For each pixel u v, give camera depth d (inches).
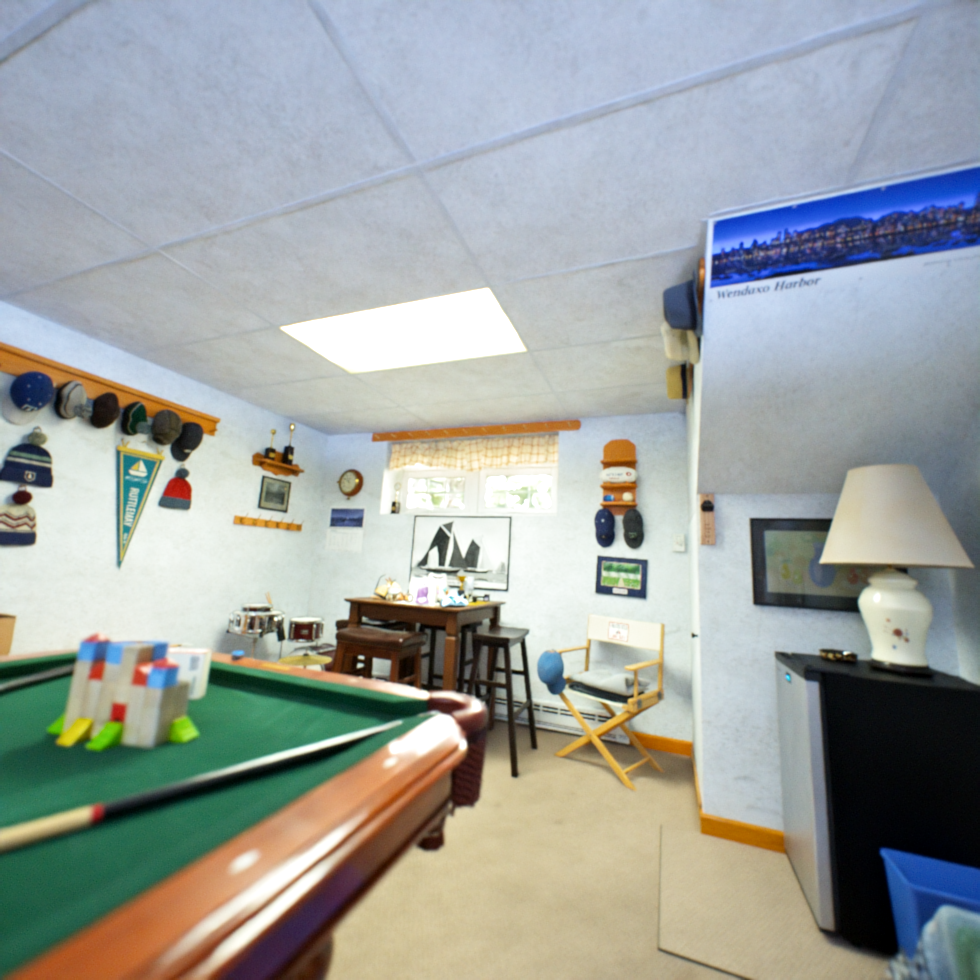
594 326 86.02
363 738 34.76
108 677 34.44
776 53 39.80
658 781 97.27
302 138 50.49
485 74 42.89
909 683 57.21
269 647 147.21
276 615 127.97
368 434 167.19
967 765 53.93
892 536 62.03
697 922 57.91
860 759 57.56
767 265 60.22
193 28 40.40
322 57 42.17
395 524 155.84
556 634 129.39
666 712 115.83
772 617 80.38
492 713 122.24
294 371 114.98
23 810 24.42
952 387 64.07
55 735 34.07
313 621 135.94
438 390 122.32
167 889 17.22
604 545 127.98
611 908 59.82
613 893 62.63
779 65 40.78
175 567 119.29
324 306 84.27
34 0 38.98
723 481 84.90
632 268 69.05
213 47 41.84
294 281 77.06
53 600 95.47
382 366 109.10
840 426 72.06
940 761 54.84
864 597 66.99
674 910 59.77
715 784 79.01
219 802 26.24
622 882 64.96
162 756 31.61
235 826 21.36
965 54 39.17
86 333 100.41
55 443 96.07
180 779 28.61
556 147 49.91
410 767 28.64
